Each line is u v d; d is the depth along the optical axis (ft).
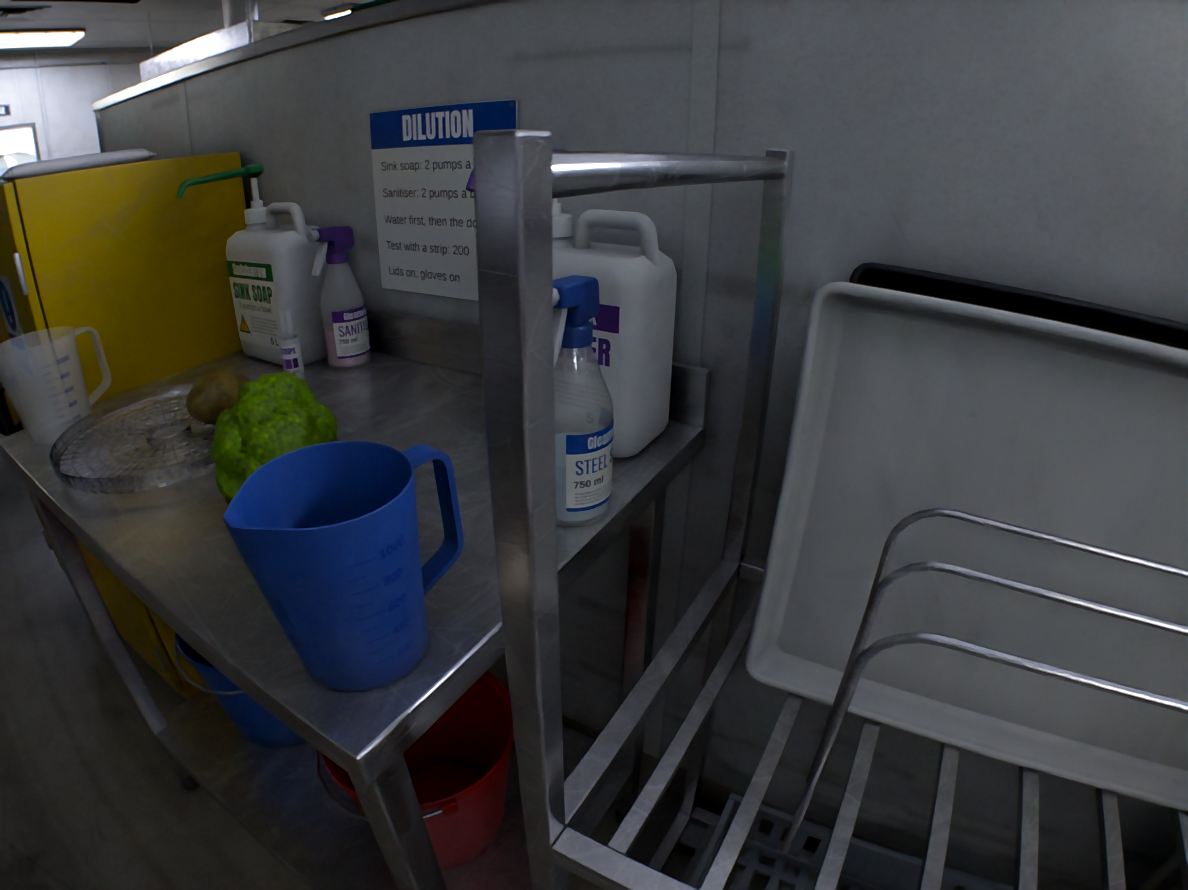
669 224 2.503
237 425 1.842
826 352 1.619
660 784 1.633
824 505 1.779
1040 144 1.716
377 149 3.094
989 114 1.763
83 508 2.008
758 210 2.300
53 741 3.857
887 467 1.650
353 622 1.267
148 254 3.224
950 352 1.472
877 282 2.156
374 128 3.050
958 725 1.716
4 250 2.702
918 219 2.019
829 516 1.782
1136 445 1.291
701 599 2.374
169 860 3.211
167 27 19.272
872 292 1.435
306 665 1.360
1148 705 1.424
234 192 3.611
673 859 3.533
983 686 1.682
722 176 1.424
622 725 1.828
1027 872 1.284
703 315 2.583
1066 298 1.780
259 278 3.202
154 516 1.992
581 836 1.483
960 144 1.849
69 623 5.062
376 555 1.234
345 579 1.210
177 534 1.903
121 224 3.030
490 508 2.125
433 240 3.136
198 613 1.569
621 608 3.478
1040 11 1.549
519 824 3.135
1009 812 2.677
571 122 2.531
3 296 2.972
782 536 1.792
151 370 3.420
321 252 3.089
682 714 3.576
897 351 1.542
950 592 1.657
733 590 2.653
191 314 3.576
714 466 2.834
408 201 3.121
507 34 2.501
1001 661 0.953
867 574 1.775
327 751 1.287
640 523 2.715
